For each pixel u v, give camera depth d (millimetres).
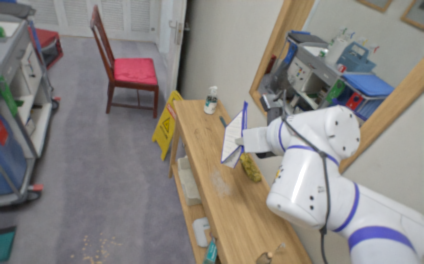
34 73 1679
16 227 1457
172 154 1745
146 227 1628
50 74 2665
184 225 1696
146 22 3641
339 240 791
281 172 424
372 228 344
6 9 1591
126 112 2462
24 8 1673
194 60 2104
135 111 2504
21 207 1552
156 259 1493
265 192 1089
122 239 1538
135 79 2150
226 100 1540
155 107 2367
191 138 1251
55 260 1376
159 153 2145
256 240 908
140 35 3734
